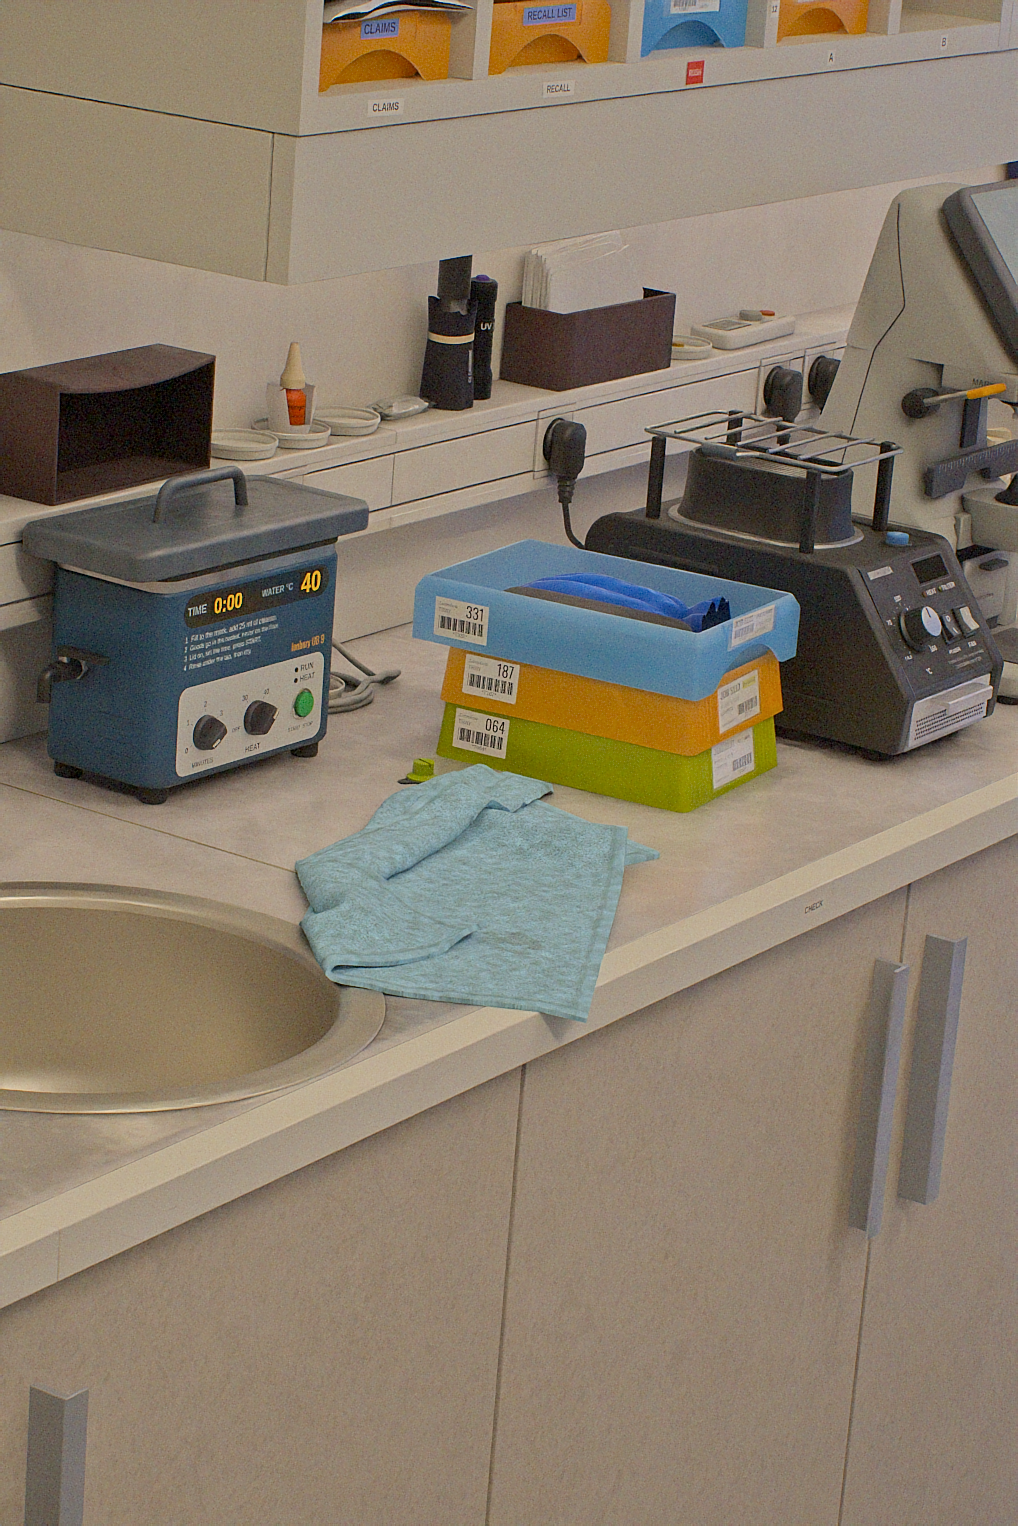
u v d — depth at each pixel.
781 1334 2.850
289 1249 2.285
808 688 2.994
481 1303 2.482
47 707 2.904
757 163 3.061
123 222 2.660
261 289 3.025
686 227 3.524
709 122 2.988
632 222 2.929
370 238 2.659
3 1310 2.070
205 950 2.546
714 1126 2.690
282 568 2.803
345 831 2.733
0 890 2.554
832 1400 2.948
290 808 2.774
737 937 2.613
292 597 2.818
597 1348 2.623
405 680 3.109
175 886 2.596
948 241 3.153
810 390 3.636
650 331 3.386
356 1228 2.340
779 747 3.007
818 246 3.730
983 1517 3.242
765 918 2.640
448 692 2.903
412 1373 2.431
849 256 3.785
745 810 2.847
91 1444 2.164
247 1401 2.284
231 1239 2.232
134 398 2.915
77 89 2.660
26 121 2.692
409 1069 2.313
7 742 2.874
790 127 3.091
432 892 2.611
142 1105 2.225
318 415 3.112
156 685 2.726
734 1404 2.812
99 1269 2.133
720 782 2.874
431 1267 2.422
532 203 2.813
